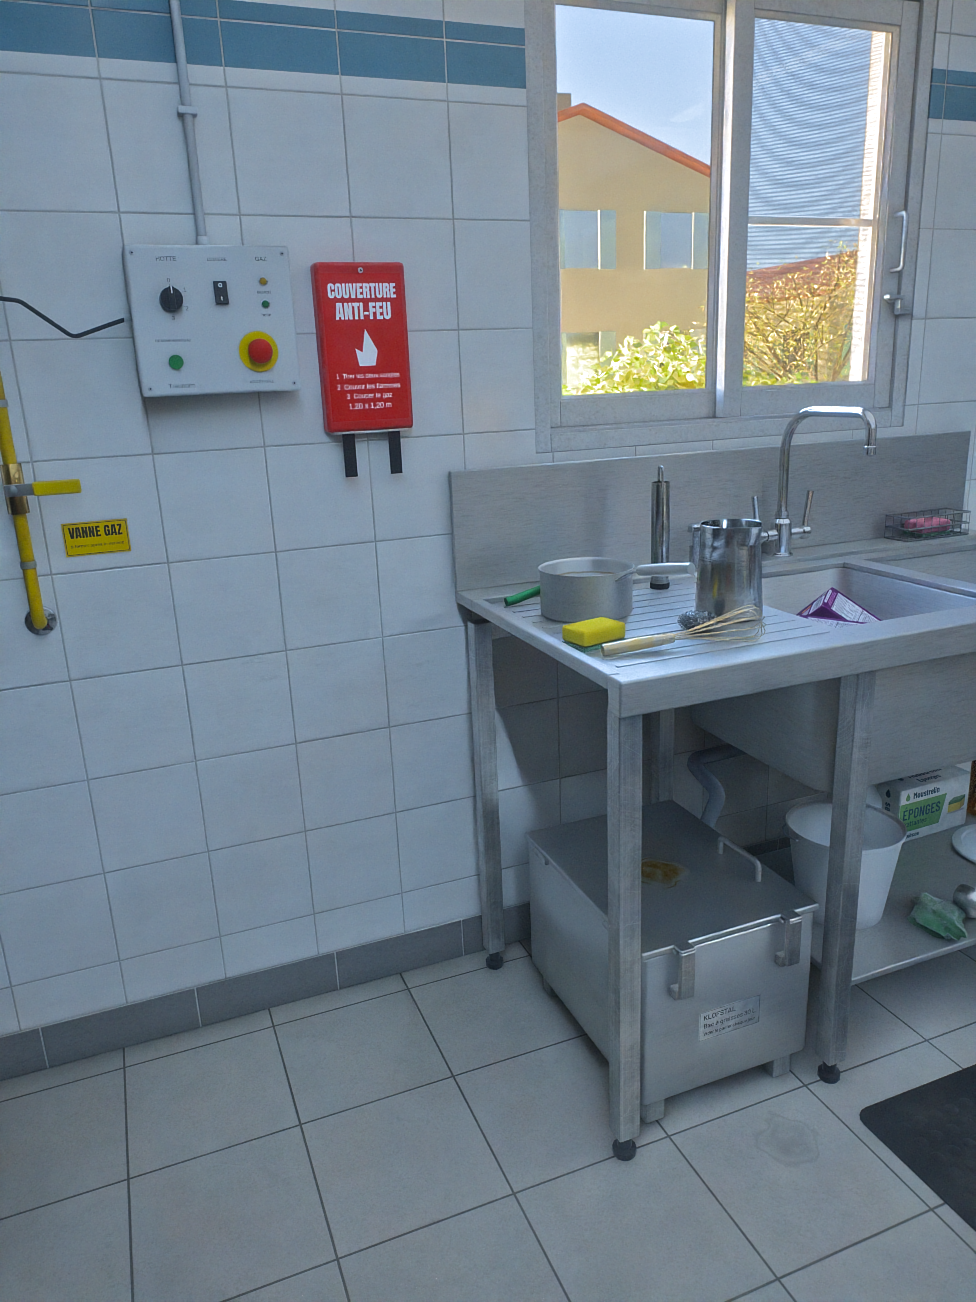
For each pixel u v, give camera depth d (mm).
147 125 1562
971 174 2200
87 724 1766
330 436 1801
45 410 1610
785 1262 1422
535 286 1881
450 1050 1901
